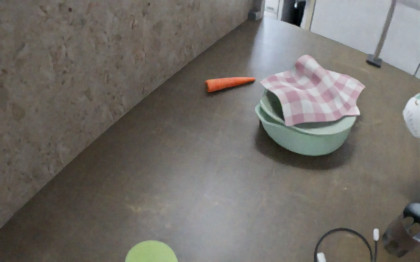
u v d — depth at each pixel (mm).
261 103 655
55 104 569
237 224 573
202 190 627
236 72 905
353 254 515
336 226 560
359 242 531
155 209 596
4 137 486
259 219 579
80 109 638
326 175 647
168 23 766
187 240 551
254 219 579
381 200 594
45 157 600
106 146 708
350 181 633
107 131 742
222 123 758
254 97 826
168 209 596
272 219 578
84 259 516
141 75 772
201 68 919
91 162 675
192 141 718
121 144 713
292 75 741
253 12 1128
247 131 740
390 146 702
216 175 652
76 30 532
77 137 665
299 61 696
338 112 644
